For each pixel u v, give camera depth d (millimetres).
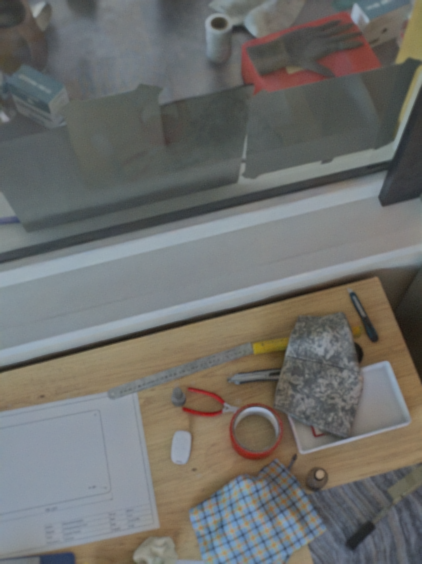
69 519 1476
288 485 1497
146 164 1309
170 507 1485
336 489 1497
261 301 1682
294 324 1640
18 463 1521
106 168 1287
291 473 1511
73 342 1601
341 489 1497
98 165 1273
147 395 1577
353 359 1567
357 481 1503
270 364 1603
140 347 1620
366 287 1675
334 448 1531
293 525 1455
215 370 1599
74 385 1587
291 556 1447
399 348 1617
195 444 1535
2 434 1545
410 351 1973
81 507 1486
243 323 1642
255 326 1639
